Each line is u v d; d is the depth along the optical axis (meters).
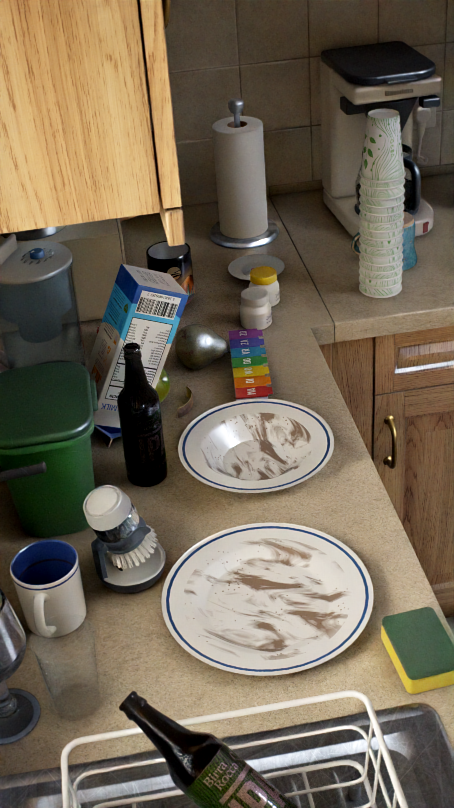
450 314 1.843
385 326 1.835
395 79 1.892
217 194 2.087
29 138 0.853
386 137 1.715
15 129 0.847
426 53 2.178
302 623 1.226
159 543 1.369
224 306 1.893
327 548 1.313
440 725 1.093
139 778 1.065
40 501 1.349
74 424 1.294
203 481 1.408
